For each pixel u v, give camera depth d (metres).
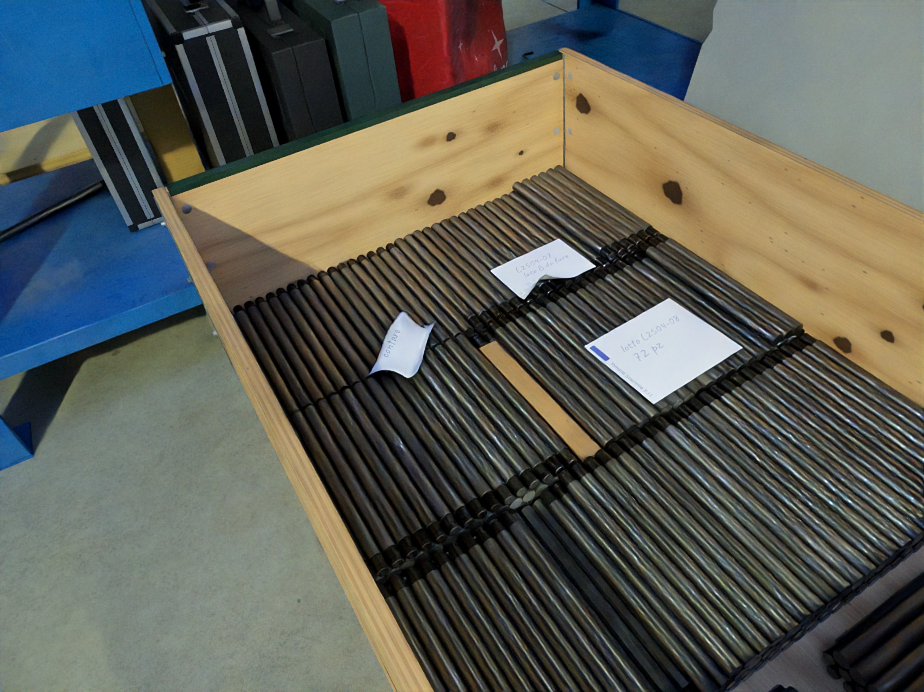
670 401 0.983
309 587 1.093
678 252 1.199
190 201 1.097
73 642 1.067
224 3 1.271
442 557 0.862
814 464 0.881
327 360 1.110
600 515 0.860
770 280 1.079
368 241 1.311
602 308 1.133
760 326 1.045
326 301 1.220
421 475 0.931
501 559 0.850
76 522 1.228
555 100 1.346
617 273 1.195
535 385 1.041
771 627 0.742
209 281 0.886
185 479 1.273
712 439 0.930
